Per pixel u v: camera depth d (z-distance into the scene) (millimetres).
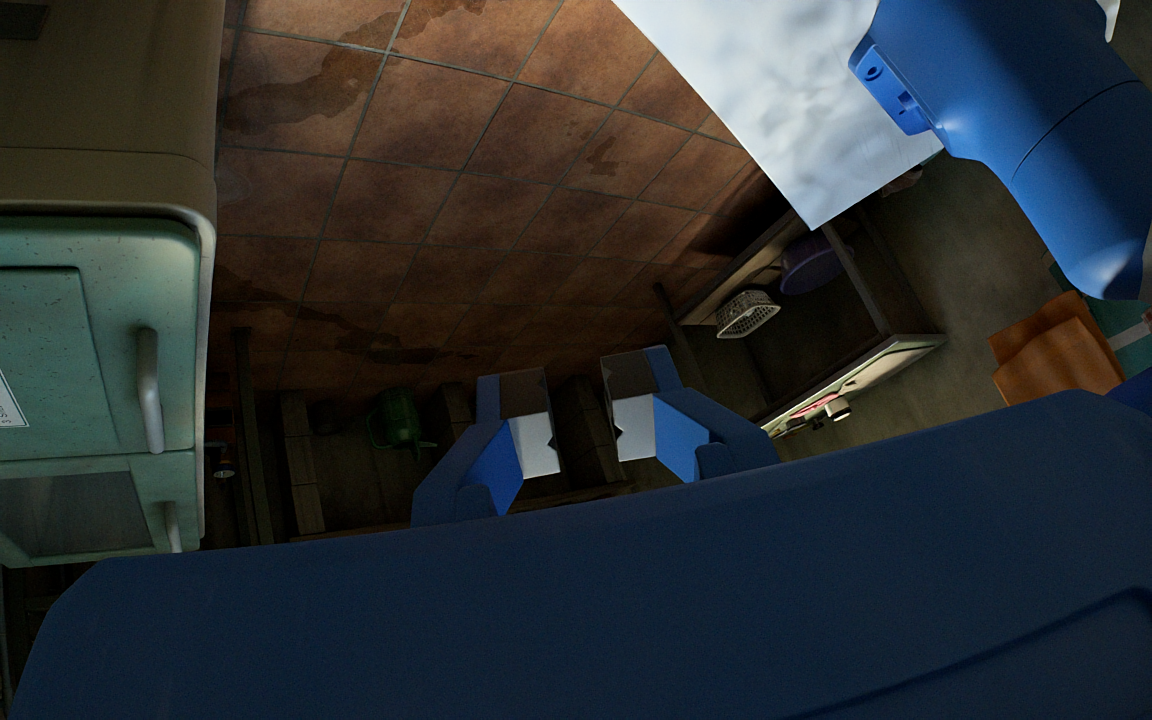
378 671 69
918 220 1929
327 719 64
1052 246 295
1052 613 60
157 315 357
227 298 1605
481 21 1120
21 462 450
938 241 1873
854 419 2169
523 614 74
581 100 1411
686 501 85
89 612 77
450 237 1733
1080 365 1321
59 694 65
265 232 1437
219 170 1207
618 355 129
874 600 67
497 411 120
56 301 299
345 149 1301
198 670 70
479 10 1095
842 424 2212
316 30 1007
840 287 2205
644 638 69
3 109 269
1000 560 67
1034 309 1612
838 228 2025
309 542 88
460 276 1929
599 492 2733
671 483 2976
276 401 2242
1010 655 59
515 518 87
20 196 254
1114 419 80
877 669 60
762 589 72
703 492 86
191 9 391
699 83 368
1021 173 294
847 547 74
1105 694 51
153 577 83
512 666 68
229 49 965
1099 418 81
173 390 443
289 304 1741
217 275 1505
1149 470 70
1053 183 272
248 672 69
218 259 1453
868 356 1664
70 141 288
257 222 1395
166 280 332
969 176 1761
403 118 1282
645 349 130
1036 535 69
